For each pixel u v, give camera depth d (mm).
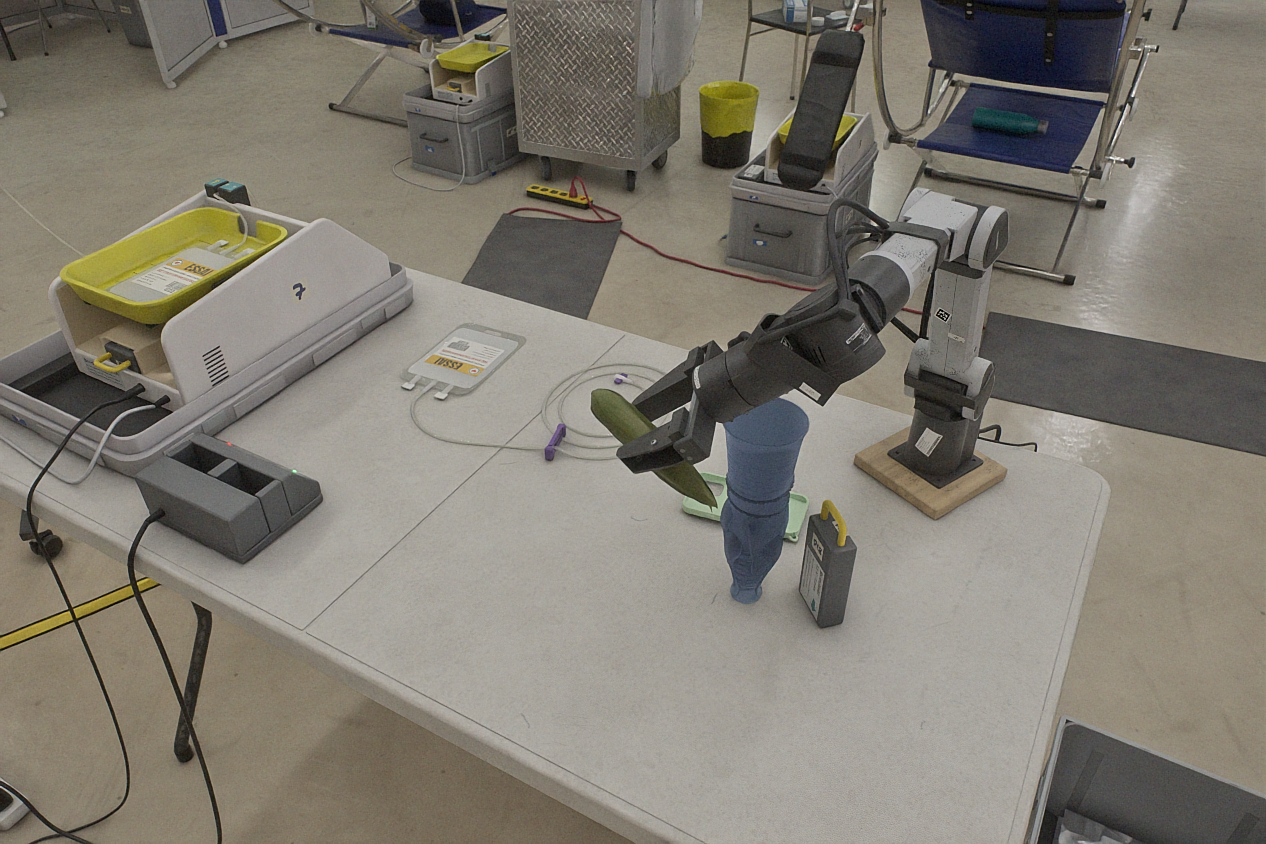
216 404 1327
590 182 3927
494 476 1259
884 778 896
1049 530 1166
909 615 1058
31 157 4216
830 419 1354
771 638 1034
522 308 1618
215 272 1301
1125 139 4261
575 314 3052
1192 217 3598
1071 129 3349
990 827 856
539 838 1628
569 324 1573
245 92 4927
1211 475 2383
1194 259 3323
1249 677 1884
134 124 4550
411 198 3813
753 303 3104
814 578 1029
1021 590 1086
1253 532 2217
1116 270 3263
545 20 3504
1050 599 1075
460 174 3922
